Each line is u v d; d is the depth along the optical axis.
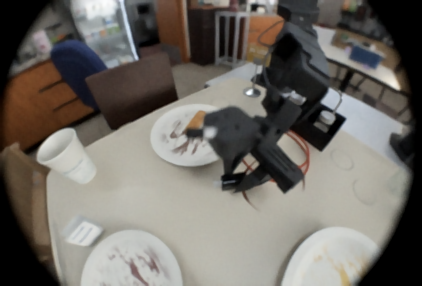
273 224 0.228
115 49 1.721
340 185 0.265
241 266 0.187
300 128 0.354
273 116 0.186
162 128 0.387
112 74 0.537
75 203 0.250
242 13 1.816
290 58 0.181
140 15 3.430
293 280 0.156
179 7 2.104
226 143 0.125
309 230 0.214
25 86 0.963
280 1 0.287
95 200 0.259
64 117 1.396
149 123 0.419
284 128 0.188
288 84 0.165
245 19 2.179
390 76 0.814
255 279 0.173
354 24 2.514
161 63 0.640
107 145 0.363
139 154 0.341
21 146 1.148
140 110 0.681
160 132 0.376
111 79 0.543
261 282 0.169
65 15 1.219
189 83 2.195
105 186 0.281
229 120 0.145
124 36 1.697
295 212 0.239
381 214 0.206
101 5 1.262
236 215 0.243
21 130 1.092
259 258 0.193
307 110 0.178
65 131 0.254
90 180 0.289
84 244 0.182
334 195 0.252
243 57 2.413
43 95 1.130
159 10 2.464
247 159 0.325
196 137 0.123
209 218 0.241
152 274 0.178
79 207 0.246
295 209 0.242
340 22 2.644
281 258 0.190
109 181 0.290
